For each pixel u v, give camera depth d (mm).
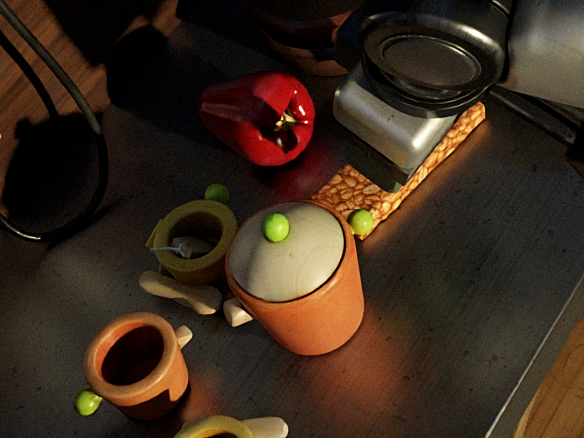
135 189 821
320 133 807
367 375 681
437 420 652
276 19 796
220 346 721
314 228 655
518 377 654
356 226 676
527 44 514
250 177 799
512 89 542
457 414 651
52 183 847
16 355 760
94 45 851
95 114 874
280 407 684
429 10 508
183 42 902
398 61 541
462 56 520
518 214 721
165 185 816
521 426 1037
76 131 863
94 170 844
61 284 787
